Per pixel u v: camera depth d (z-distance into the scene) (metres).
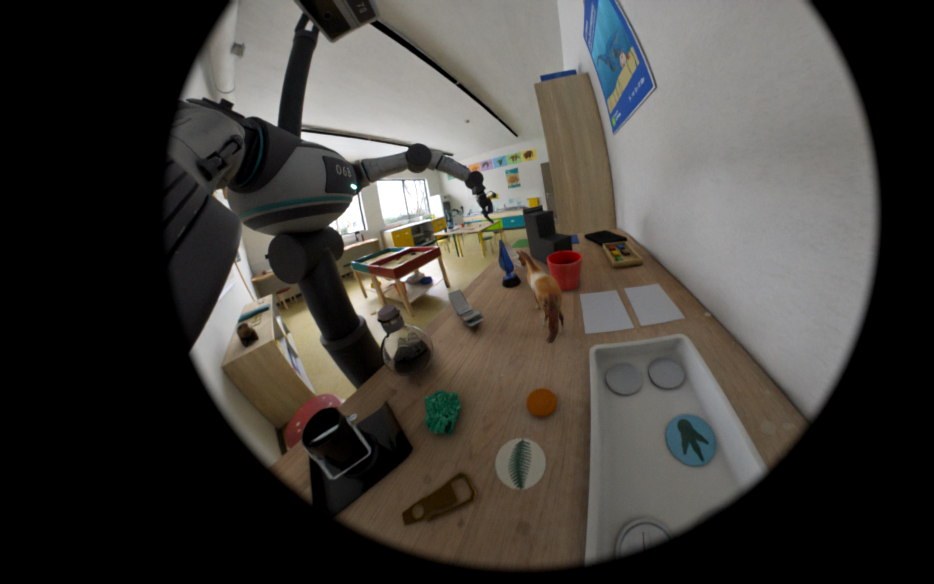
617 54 0.437
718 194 0.207
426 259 1.993
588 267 0.577
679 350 0.171
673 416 0.089
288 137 0.119
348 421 0.071
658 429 0.083
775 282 0.088
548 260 0.498
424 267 3.259
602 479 0.053
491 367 0.244
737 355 0.109
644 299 0.335
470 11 0.921
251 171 0.075
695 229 0.288
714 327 0.177
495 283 0.581
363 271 1.786
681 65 0.202
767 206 0.108
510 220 5.731
